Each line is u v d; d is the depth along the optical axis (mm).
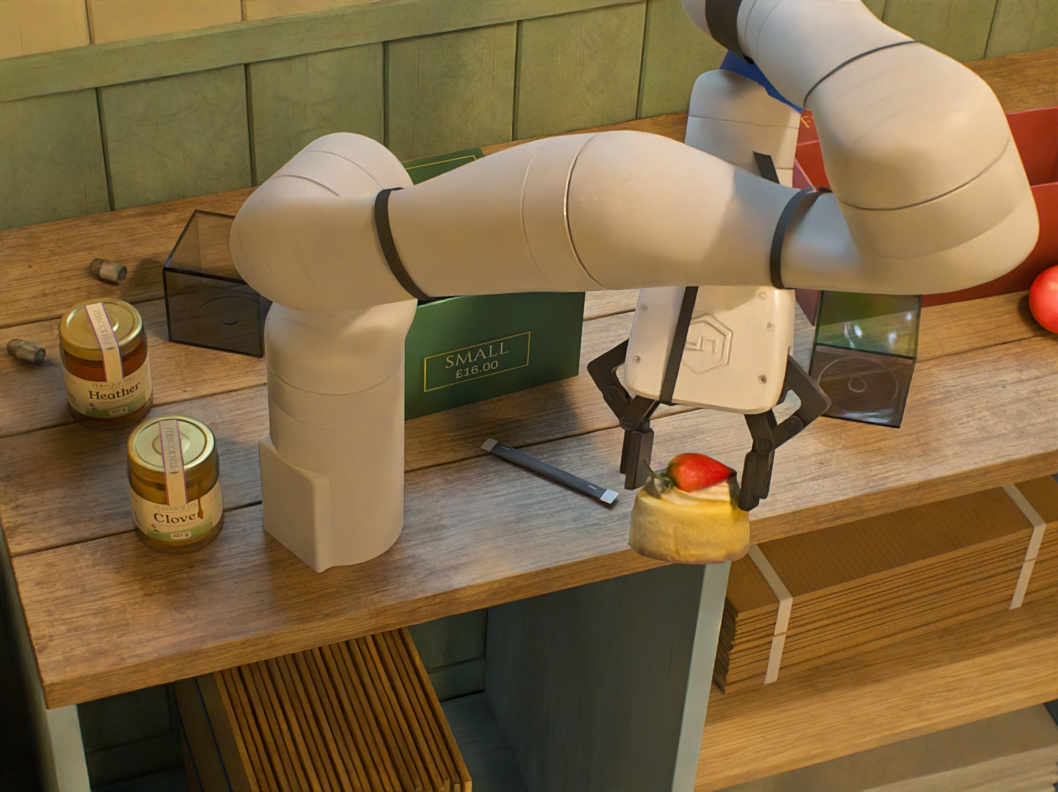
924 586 1939
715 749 1890
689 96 1937
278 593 1492
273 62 1759
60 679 1429
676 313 1362
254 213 1306
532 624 2161
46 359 1662
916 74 1059
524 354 1629
